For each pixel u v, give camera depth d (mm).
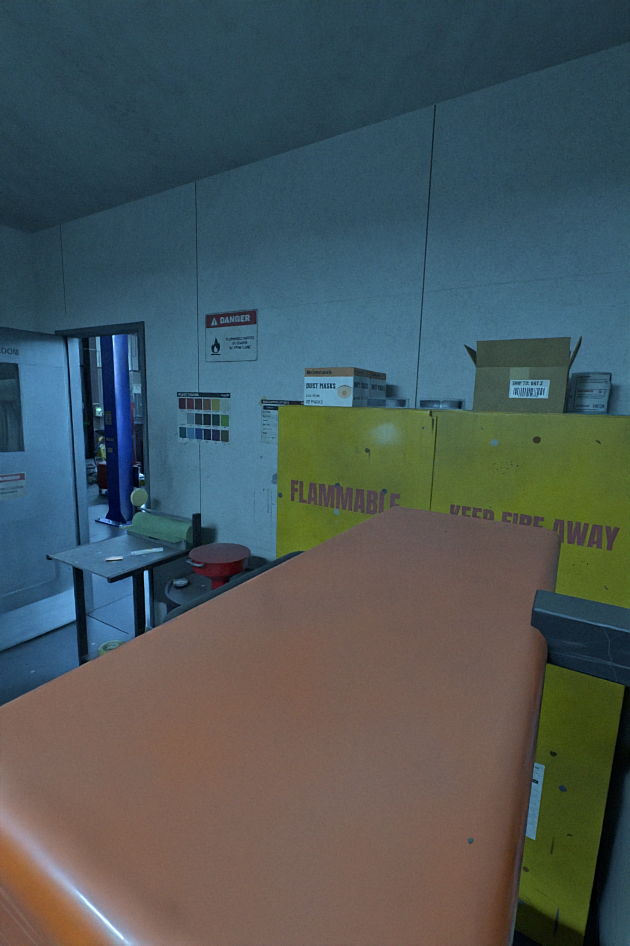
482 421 1180
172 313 2381
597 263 1394
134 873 104
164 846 111
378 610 243
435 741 149
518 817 127
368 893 102
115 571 1893
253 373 2151
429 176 1619
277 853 110
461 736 151
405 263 1704
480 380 1227
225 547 1994
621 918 1060
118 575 1854
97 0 1207
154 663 188
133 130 1787
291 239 1948
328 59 1389
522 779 140
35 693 167
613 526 1057
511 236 1507
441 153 1588
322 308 1913
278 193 1952
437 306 1663
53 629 3082
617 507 1048
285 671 185
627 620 219
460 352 1642
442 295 1649
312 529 1510
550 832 1227
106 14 1250
